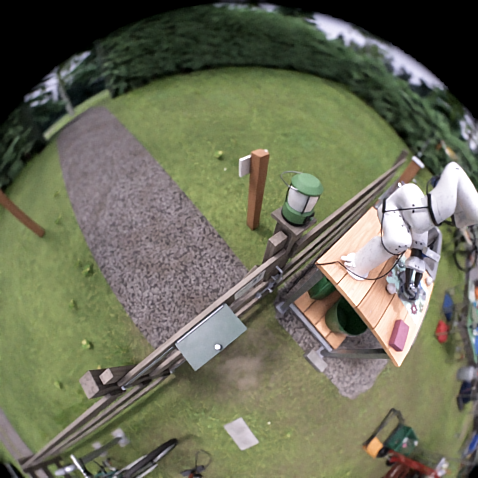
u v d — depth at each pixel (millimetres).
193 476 887
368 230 721
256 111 1639
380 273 657
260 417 1226
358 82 2257
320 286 1108
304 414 1225
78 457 892
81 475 772
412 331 576
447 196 175
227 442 1154
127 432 1122
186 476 1004
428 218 260
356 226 723
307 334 1420
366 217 746
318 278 761
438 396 1113
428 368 1260
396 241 380
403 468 716
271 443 1150
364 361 1340
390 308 609
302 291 968
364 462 994
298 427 1190
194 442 1144
